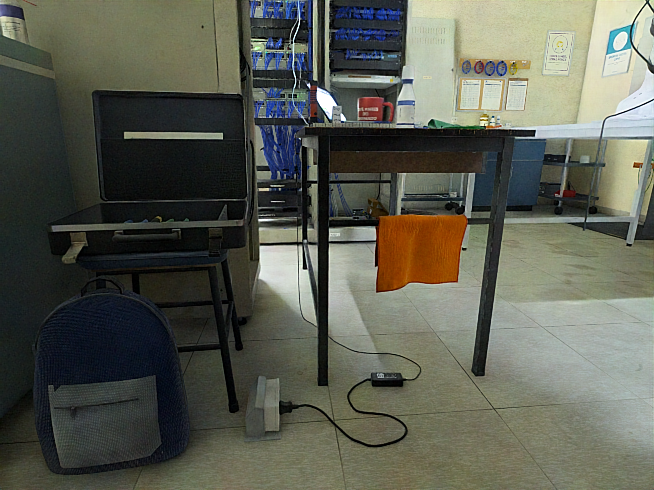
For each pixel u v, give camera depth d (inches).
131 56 48.94
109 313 32.19
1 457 35.34
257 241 78.73
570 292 75.28
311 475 33.68
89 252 34.86
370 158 45.29
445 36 156.13
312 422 40.02
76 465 31.24
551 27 161.21
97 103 45.97
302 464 34.82
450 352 53.51
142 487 32.40
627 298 72.57
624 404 43.12
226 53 50.08
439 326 61.03
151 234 33.94
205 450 36.31
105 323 31.89
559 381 47.19
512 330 59.90
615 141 152.96
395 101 111.33
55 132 46.61
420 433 38.62
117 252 35.34
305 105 103.20
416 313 65.58
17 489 32.13
